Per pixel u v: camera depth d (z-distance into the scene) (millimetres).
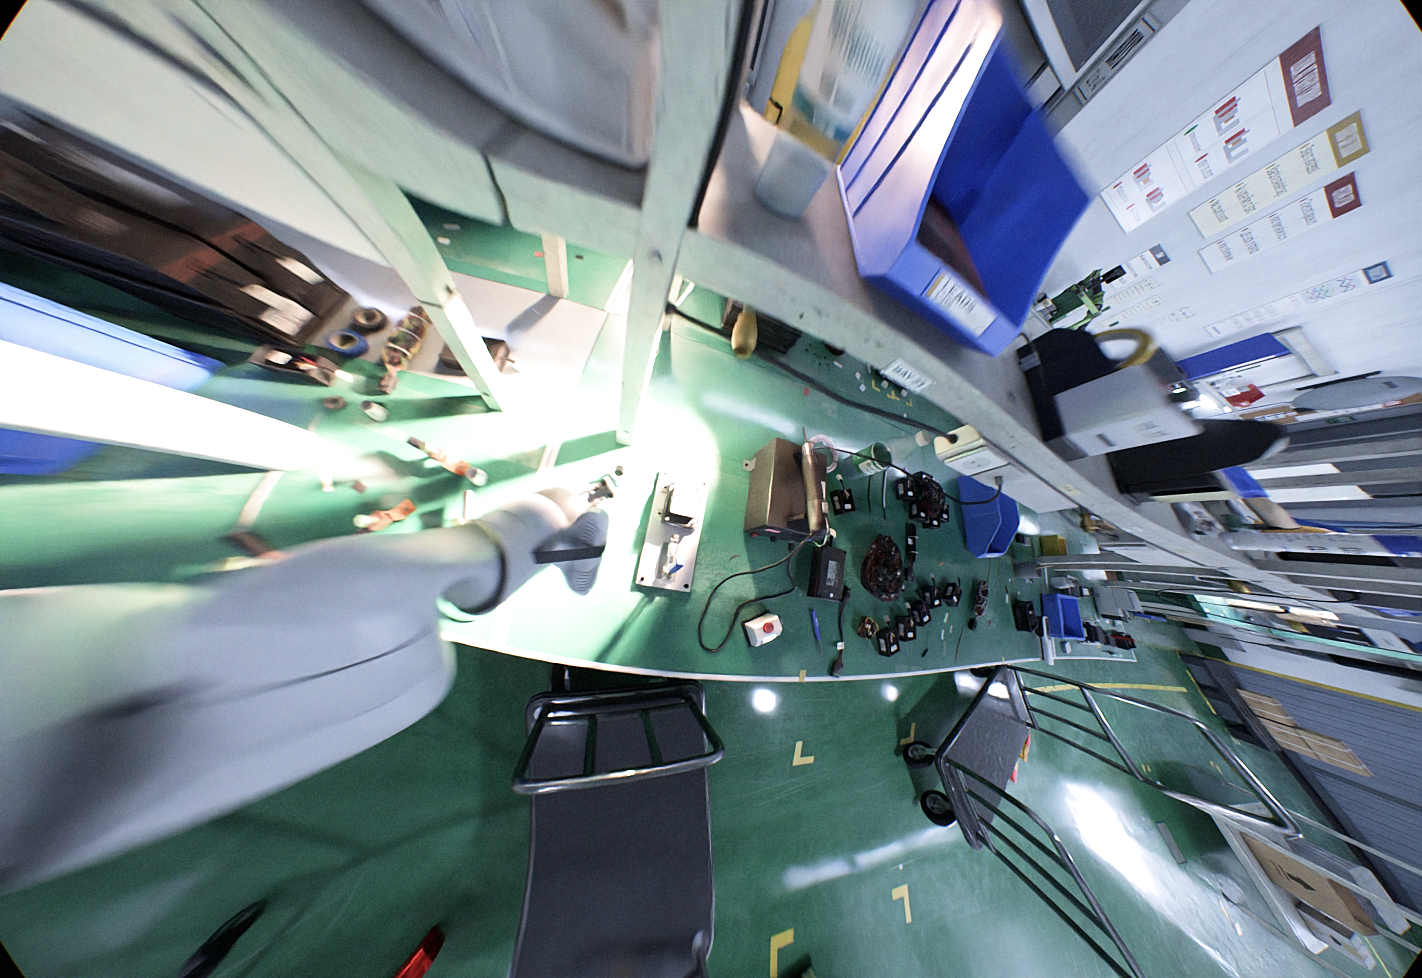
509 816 924
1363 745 3602
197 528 383
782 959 1106
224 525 390
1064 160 250
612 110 178
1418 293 2298
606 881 773
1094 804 2162
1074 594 1328
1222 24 1295
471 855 864
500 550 182
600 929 742
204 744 80
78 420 293
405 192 621
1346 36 1452
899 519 920
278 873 755
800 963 1126
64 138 371
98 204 362
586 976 716
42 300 356
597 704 932
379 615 94
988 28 177
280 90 166
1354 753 3623
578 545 261
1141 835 2259
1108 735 1351
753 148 303
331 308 497
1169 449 486
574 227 221
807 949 1148
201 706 77
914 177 216
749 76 1473
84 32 170
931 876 1456
